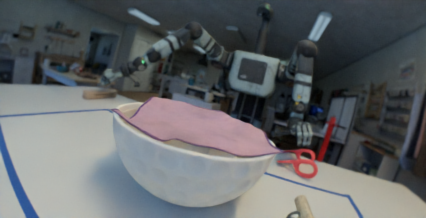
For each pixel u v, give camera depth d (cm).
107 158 30.6
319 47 377.8
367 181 47.5
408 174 113.5
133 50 629.9
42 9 309.3
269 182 38.2
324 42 336.3
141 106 30.9
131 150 17.3
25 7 259.0
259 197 31.1
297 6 240.3
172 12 426.5
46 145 25.6
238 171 17.4
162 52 76.7
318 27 268.3
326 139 162.3
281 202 30.3
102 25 527.9
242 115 117.5
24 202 12.3
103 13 504.1
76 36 450.2
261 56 95.3
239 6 310.7
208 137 24.3
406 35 146.3
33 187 15.3
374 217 25.0
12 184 13.3
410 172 111.0
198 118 36.1
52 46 383.8
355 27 217.2
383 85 207.9
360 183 45.0
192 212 23.3
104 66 894.8
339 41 296.8
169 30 617.9
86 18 458.6
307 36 344.0
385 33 180.5
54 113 41.1
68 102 55.3
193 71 1527.8
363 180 48.1
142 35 643.1
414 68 131.6
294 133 50.9
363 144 212.9
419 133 84.0
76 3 402.3
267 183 37.5
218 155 22.0
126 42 624.5
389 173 139.8
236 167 17.0
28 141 23.6
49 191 16.4
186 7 375.7
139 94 669.3
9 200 11.0
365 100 273.4
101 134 39.9
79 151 29.0
